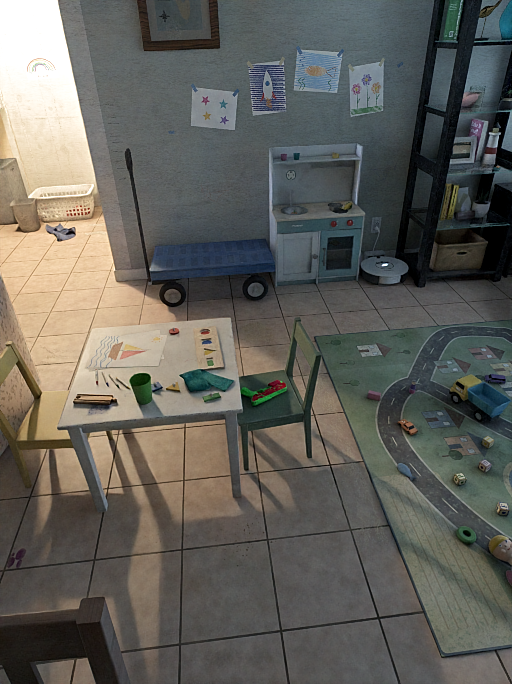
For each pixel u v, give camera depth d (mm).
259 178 3129
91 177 4797
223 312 2994
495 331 2705
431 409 2169
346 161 3107
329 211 3078
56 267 3663
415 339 2660
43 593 1506
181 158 3004
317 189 3191
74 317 2995
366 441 2012
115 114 2822
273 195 3181
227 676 1296
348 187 3207
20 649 550
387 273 3195
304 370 2457
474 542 1604
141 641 1378
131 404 1546
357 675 1289
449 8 2620
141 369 1707
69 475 1910
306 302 3073
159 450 2012
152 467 1933
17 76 4242
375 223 3394
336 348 2607
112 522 1719
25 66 4198
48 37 4106
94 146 2908
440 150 2737
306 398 1752
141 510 1759
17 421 2080
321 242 3108
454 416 2126
